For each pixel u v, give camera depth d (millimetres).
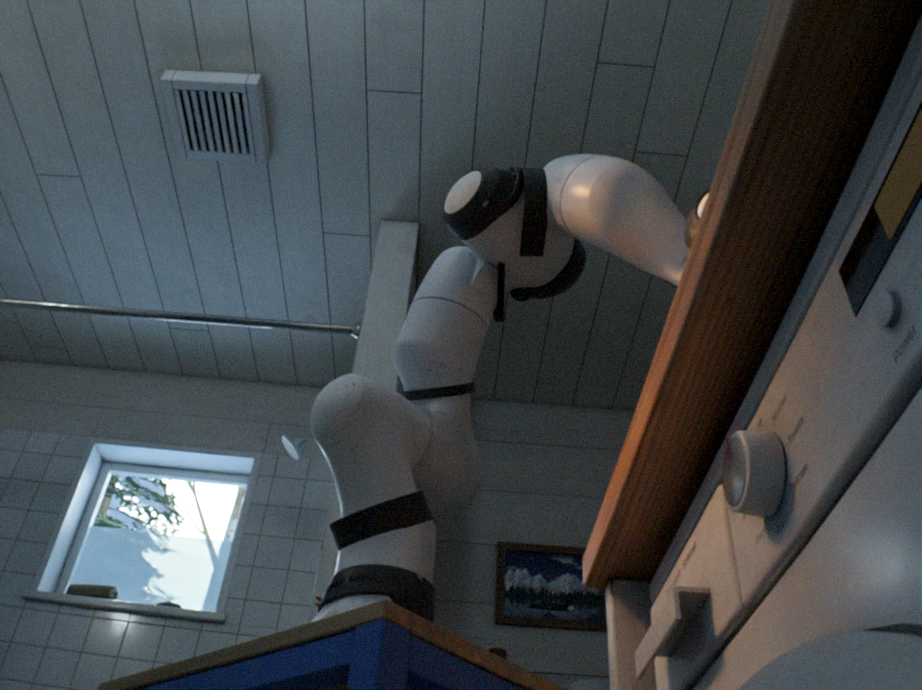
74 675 2267
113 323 2864
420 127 2197
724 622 524
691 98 2072
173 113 2158
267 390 3011
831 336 408
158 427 2881
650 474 642
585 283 2562
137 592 2574
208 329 2848
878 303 354
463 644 675
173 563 2649
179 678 769
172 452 2813
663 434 603
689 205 2316
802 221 453
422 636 646
